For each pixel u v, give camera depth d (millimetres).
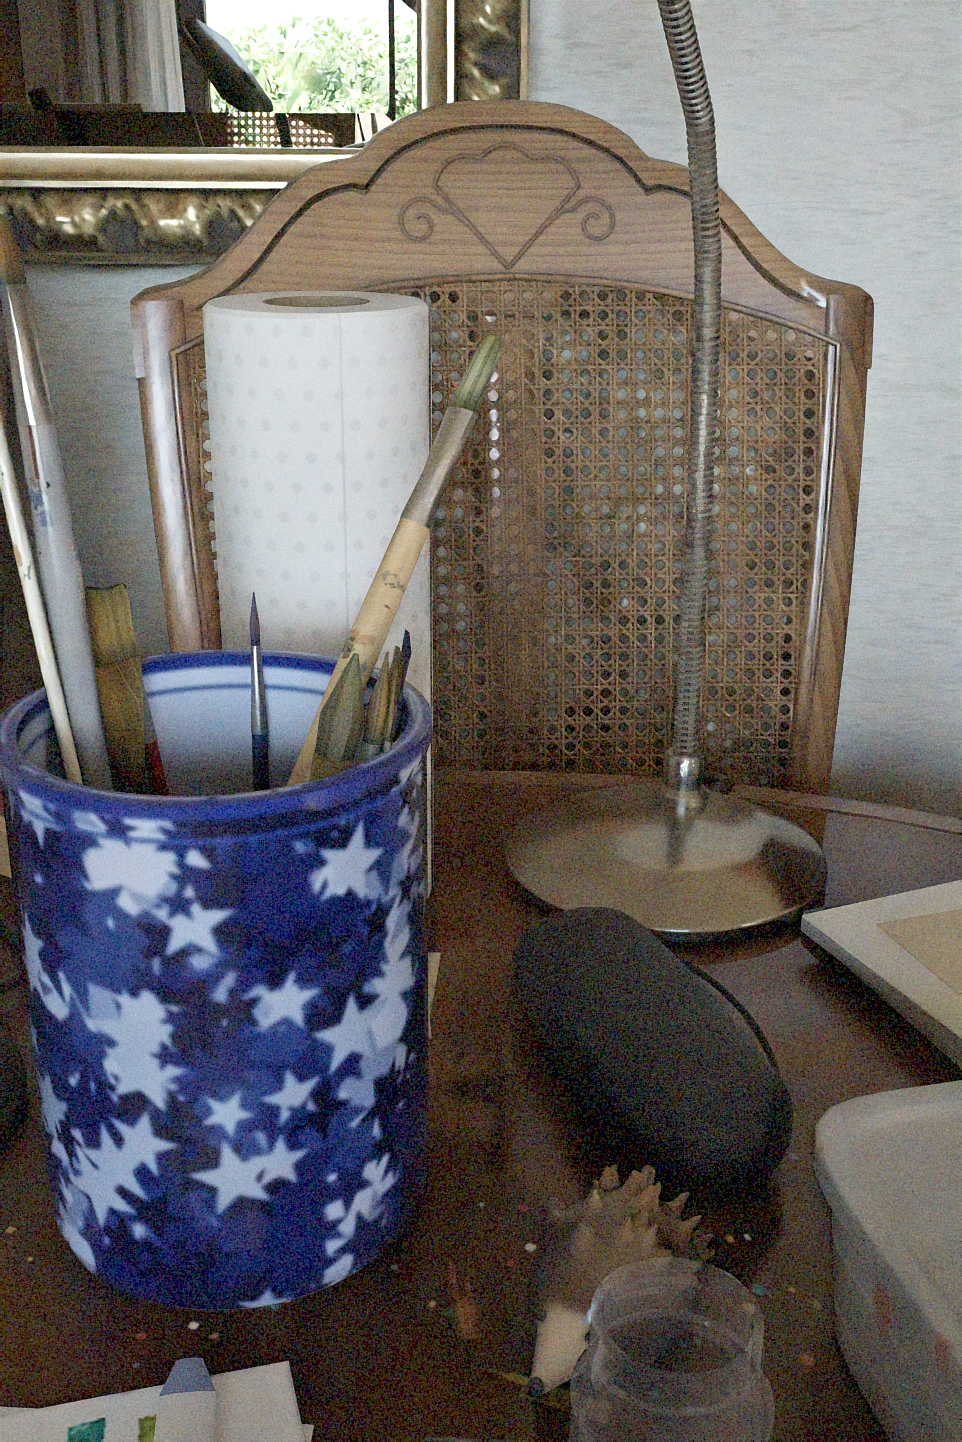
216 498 629
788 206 1122
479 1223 498
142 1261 454
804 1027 608
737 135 1105
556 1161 528
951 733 1270
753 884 686
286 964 420
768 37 1081
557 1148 535
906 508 1202
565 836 719
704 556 697
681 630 711
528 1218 500
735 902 676
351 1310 461
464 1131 544
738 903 676
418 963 467
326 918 422
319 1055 436
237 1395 426
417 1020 472
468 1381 435
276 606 620
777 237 1130
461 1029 605
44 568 458
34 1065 470
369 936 436
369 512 609
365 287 980
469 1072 578
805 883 699
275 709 516
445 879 727
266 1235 449
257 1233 448
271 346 581
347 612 620
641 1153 505
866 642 1243
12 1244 487
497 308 999
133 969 417
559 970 580
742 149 1108
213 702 515
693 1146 493
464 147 983
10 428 1187
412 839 447
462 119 980
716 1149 492
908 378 1166
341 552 610
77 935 420
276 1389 429
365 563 615
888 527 1208
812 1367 441
